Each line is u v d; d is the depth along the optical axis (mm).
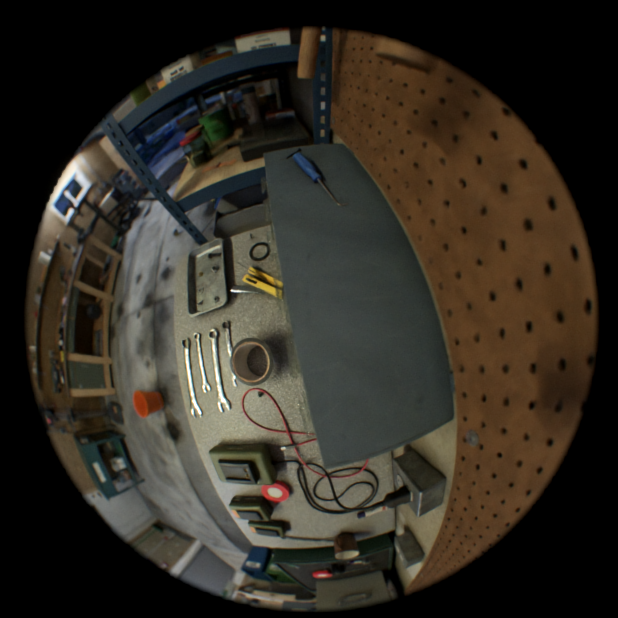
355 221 195
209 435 378
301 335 169
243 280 420
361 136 149
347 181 212
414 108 53
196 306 447
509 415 54
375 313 172
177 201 315
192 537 722
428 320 169
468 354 106
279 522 299
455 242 98
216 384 402
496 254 63
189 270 451
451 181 74
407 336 167
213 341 423
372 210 199
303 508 326
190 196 321
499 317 71
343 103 129
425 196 109
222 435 379
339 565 185
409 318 170
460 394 116
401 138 94
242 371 368
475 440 85
